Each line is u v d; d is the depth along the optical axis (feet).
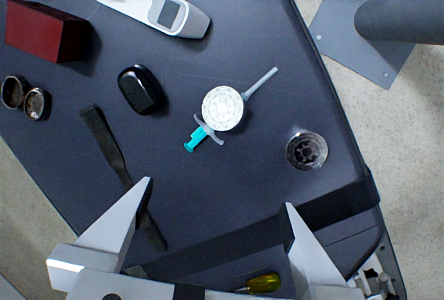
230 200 1.330
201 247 1.452
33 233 5.568
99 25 1.072
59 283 0.340
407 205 4.436
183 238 1.449
